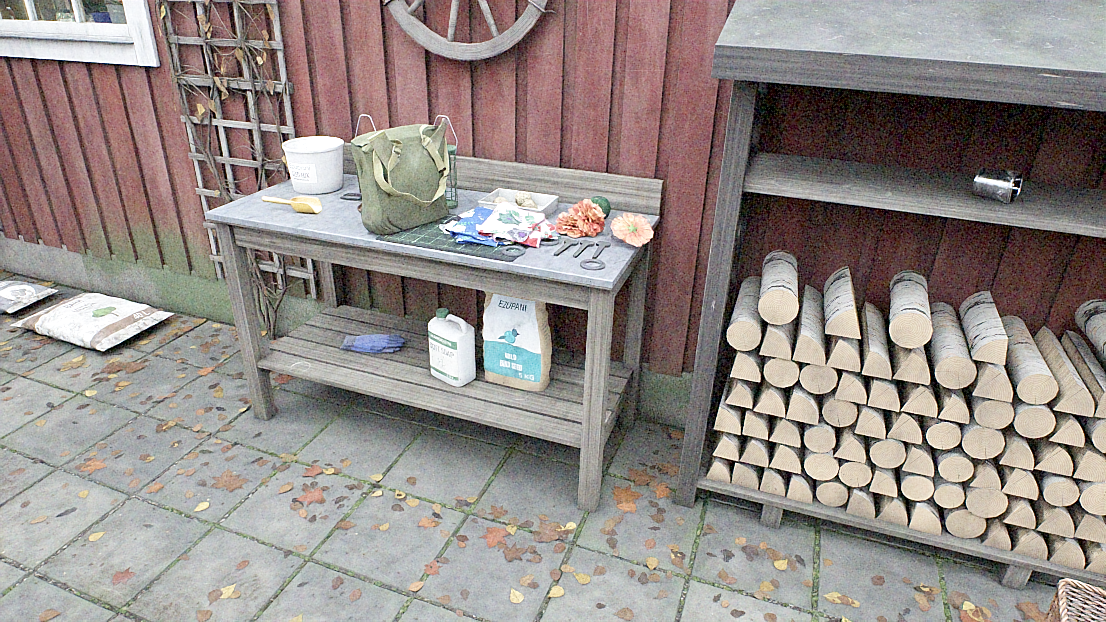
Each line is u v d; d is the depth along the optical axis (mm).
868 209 2089
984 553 1955
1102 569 1877
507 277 1989
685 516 2225
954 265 2068
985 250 2019
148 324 3195
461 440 2557
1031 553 1935
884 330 2029
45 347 3091
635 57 2147
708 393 2053
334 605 1886
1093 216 1616
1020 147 1893
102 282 3583
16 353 3037
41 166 3394
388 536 2120
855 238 2139
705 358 2008
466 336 2344
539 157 2404
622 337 2590
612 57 2172
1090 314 1854
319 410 2709
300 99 2655
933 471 1945
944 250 2061
